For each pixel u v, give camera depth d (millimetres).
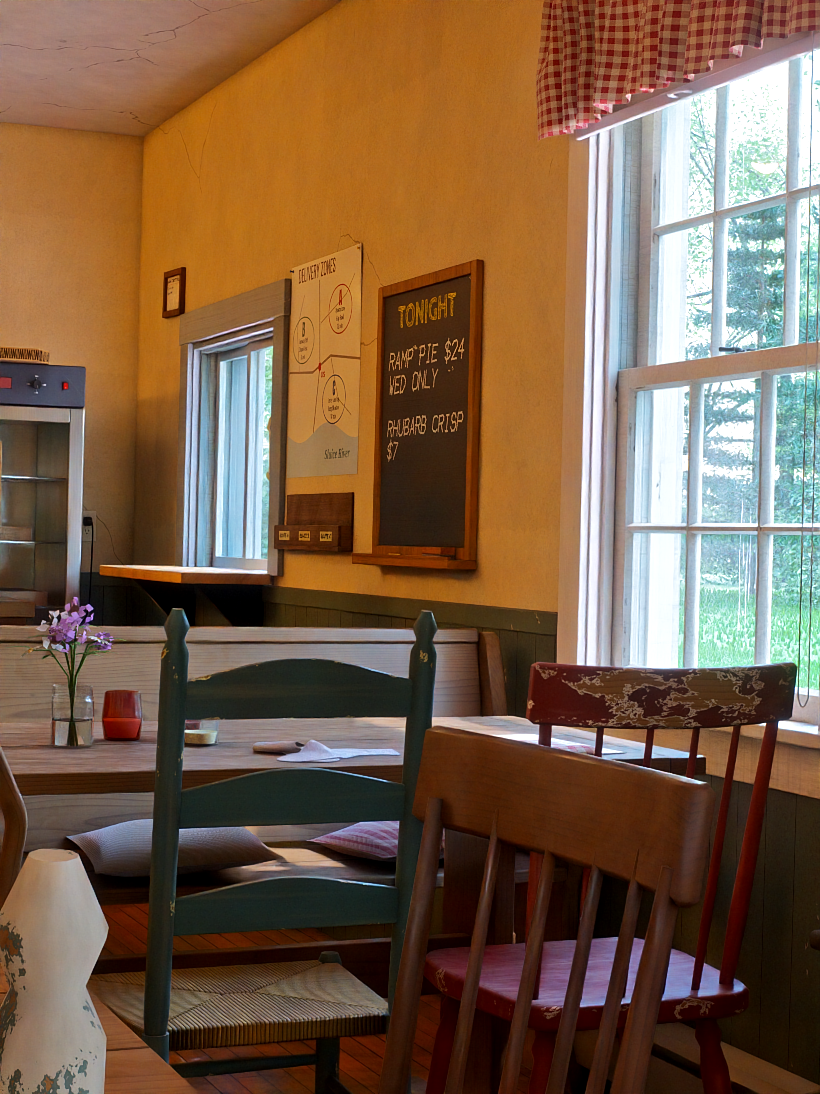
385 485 4935
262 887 2479
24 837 2334
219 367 6563
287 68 5741
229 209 6232
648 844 1380
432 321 4682
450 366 4579
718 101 3715
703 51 3378
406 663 4151
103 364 7182
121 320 7207
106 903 3447
